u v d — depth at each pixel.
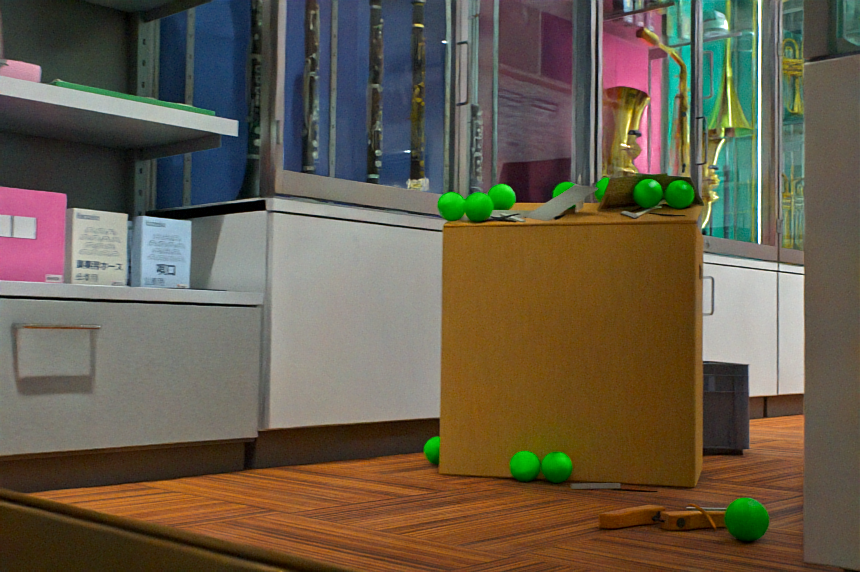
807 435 1.025
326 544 1.441
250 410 2.164
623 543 1.478
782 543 1.496
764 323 3.829
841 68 1.017
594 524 1.625
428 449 2.334
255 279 2.247
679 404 2.050
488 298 2.164
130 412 1.966
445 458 2.174
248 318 2.165
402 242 2.494
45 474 1.886
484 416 2.156
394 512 1.708
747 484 2.101
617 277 2.094
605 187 2.331
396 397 2.471
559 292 2.124
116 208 2.491
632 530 1.579
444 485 2.025
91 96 2.026
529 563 1.339
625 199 2.267
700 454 2.232
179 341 2.045
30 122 2.197
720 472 2.285
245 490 1.924
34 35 2.352
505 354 2.149
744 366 2.640
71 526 0.452
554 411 2.117
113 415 1.940
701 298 2.262
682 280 2.059
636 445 2.069
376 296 2.430
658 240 2.075
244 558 0.407
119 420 1.949
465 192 2.656
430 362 2.556
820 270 1.023
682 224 2.063
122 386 1.955
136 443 1.974
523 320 2.142
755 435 3.185
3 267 1.874
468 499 1.855
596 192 2.347
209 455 2.138
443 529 1.565
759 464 2.443
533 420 2.128
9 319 1.802
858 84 1.006
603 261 2.103
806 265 1.032
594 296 2.105
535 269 2.140
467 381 2.169
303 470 2.217
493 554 1.391
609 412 2.087
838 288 1.011
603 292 2.100
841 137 1.014
